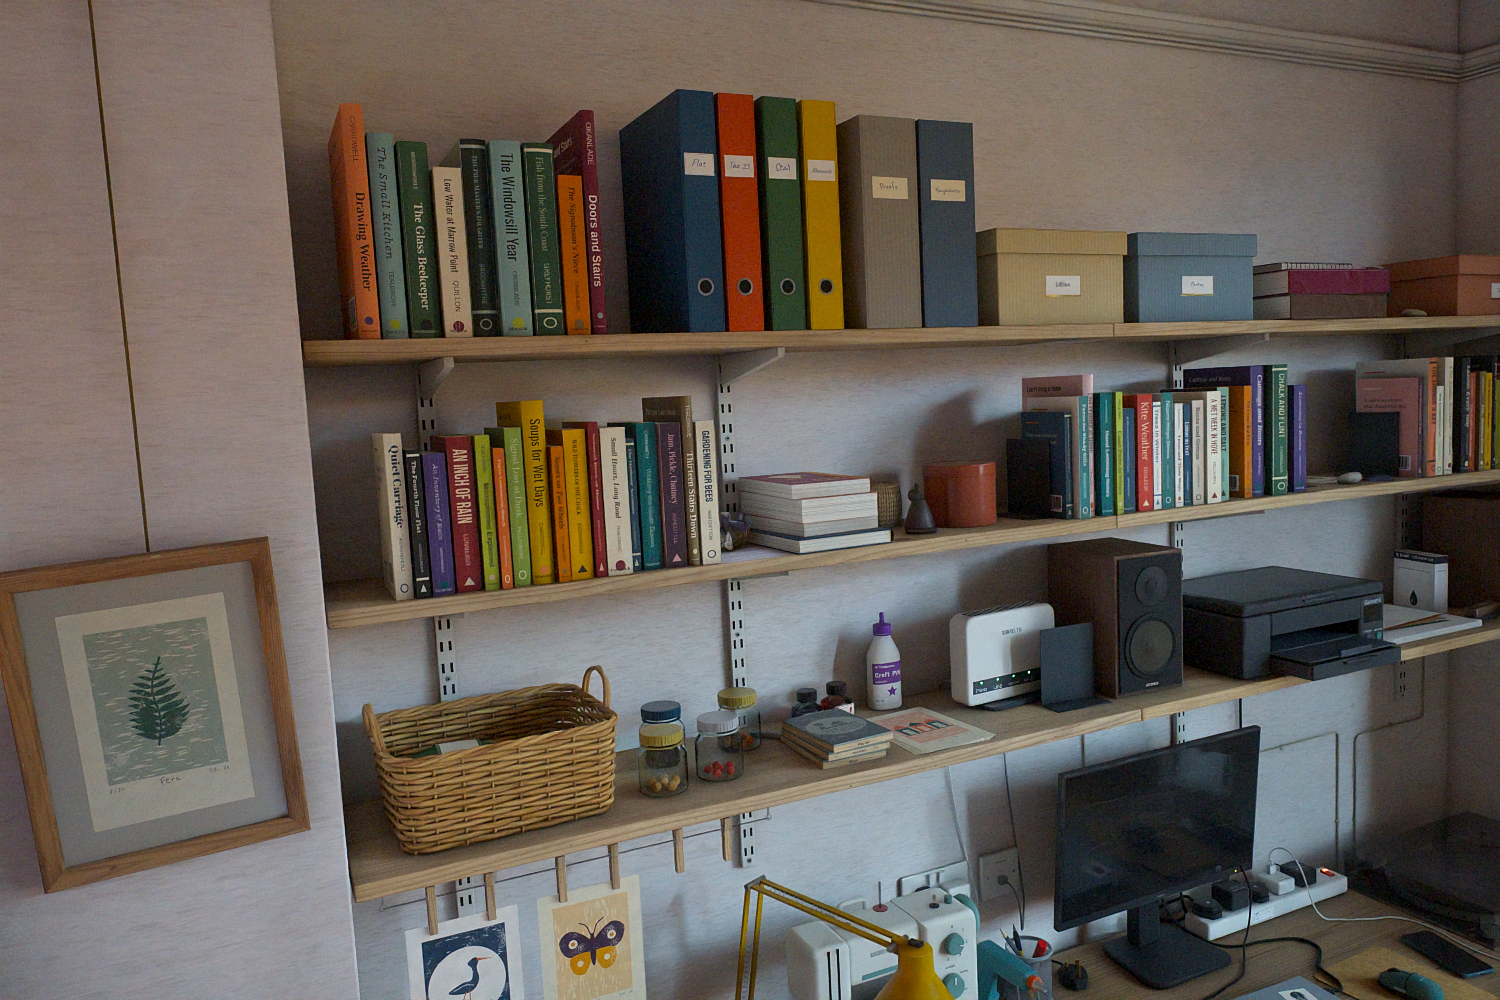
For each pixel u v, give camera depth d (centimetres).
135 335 111.1
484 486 134.8
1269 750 234.5
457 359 141.7
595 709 151.3
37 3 105.6
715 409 173.2
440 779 131.3
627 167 159.6
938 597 194.6
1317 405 234.5
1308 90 226.5
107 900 113.6
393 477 130.6
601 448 140.6
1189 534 220.5
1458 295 214.6
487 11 153.7
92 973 113.4
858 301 157.1
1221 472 191.3
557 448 137.9
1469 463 221.3
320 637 120.9
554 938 138.0
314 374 147.2
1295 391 197.6
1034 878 209.0
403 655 154.9
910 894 183.7
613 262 164.2
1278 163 224.2
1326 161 230.4
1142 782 198.2
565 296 137.5
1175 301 183.6
